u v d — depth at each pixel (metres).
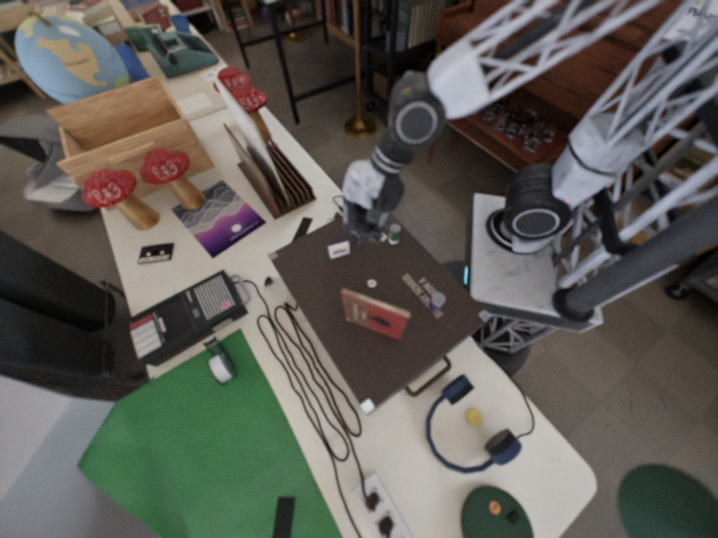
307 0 3.844
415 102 0.374
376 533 0.535
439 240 1.818
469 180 2.085
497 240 0.751
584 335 1.497
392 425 0.656
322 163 2.200
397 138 0.414
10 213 1.985
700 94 0.410
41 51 0.926
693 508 0.302
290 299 0.819
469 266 0.728
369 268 0.681
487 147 1.646
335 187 1.043
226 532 0.565
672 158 0.446
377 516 0.547
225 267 0.877
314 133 2.389
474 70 0.345
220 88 0.836
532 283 0.686
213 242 0.924
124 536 0.804
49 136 1.647
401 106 0.379
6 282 1.012
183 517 0.584
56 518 0.607
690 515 0.298
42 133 1.638
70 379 0.886
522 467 0.613
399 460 0.622
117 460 0.652
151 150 0.854
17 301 1.088
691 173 1.488
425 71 2.377
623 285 0.511
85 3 1.512
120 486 0.648
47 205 1.832
